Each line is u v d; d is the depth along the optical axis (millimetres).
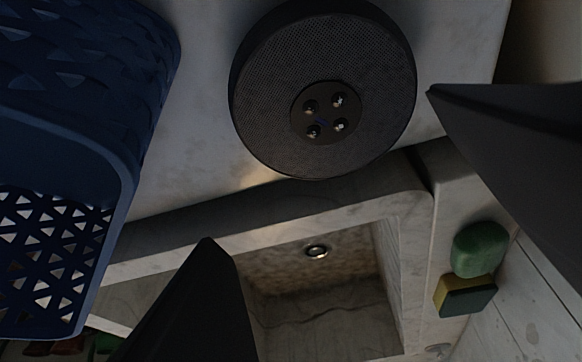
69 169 220
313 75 156
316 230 274
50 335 190
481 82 206
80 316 168
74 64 95
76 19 111
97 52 107
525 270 310
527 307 327
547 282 280
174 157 230
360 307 862
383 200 250
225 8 157
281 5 144
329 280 916
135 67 116
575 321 256
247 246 283
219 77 185
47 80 84
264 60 147
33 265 207
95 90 93
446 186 245
